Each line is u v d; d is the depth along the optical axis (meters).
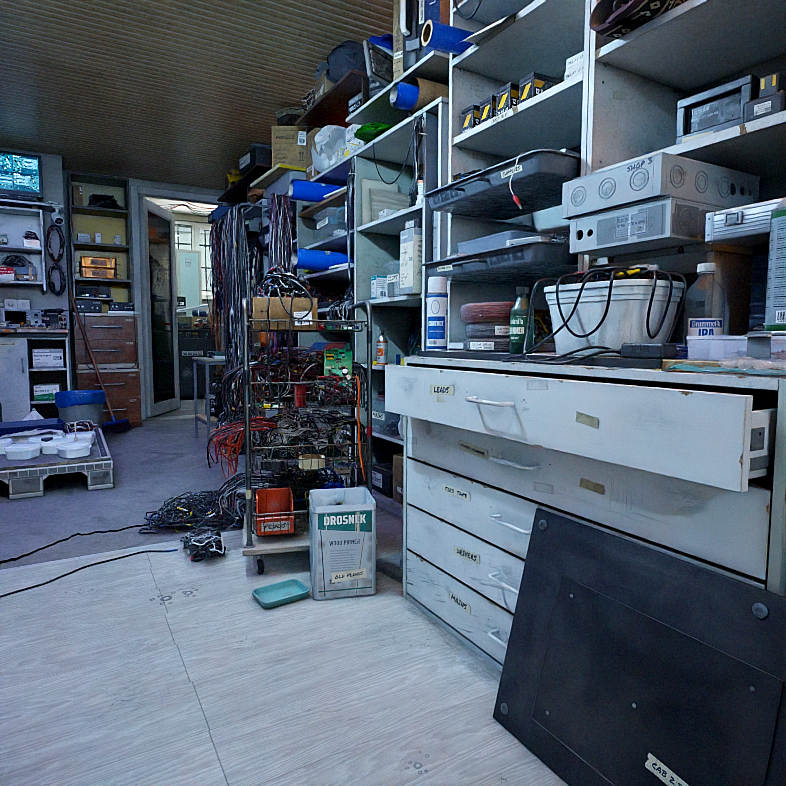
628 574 1.020
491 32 1.794
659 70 1.513
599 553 1.079
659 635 0.946
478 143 1.979
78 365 4.902
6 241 4.401
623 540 1.042
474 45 1.868
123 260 5.373
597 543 1.088
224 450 3.907
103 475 3.046
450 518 1.541
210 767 1.076
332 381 1.944
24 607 1.711
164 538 2.311
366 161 2.770
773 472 0.852
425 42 1.881
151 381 5.731
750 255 1.307
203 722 1.202
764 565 0.842
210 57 3.056
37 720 1.207
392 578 1.925
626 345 1.100
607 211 1.300
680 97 1.640
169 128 4.088
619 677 0.990
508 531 1.337
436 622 1.626
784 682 0.787
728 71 1.518
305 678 1.358
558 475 1.193
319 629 1.587
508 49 1.861
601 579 1.064
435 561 1.615
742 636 0.844
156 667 1.402
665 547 0.994
